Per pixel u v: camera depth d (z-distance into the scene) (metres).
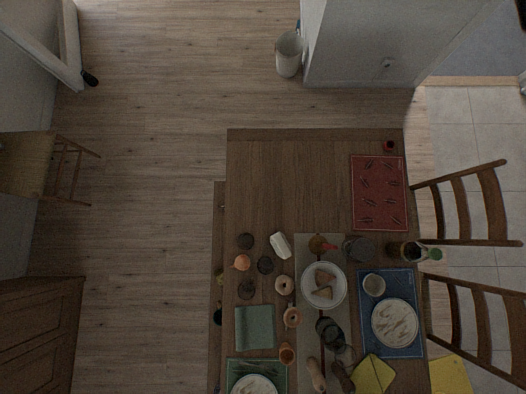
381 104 1.992
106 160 1.898
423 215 1.833
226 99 1.994
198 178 1.876
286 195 1.093
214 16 2.134
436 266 1.768
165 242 1.790
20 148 1.441
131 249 1.780
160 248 1.782
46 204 1.835
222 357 0.975
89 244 1.785
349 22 1.416
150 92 2.003
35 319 1.357
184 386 1.624
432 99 2.002
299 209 1.082
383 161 1.117
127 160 1.899
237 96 1.999
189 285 1.737
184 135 1.938
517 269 1.766
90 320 1.694
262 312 1.002
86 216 1.821
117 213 1.826
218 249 1.338
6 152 1.437
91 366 1.643
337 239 1.058
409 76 1.895
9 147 1.442
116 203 1.839
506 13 2.149
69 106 1.977
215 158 1.905
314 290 0.996
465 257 1.780
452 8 1.331
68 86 1.904
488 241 0.967
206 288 1.734
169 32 2.104
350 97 2.002
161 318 1.698
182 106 1.982
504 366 1.654
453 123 1.966
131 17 2.129
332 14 1.365
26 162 1.426
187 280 1.743
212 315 1.278
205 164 1.896
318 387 0.818
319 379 0.829
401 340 0.974
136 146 1.920
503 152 1.924
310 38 1.738
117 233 1.800
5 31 1.422
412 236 1.063
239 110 1.978
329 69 1.813
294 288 1.023
